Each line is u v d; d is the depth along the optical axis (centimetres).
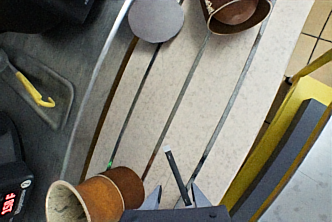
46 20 25.8
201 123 25.7
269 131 76.9
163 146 27.7
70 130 27.4
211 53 25.6
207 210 13.5
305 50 88.0
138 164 29.2
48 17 25.4
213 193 24.4
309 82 69.5
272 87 22.2
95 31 26.6
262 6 20.2
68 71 28.5
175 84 27.5
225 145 24.3
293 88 73.5
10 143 29.9
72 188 17.8
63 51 29.6
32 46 34.7
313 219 28.3
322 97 67.2
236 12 18.7
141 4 25.4
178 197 26.3
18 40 37.8
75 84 27.5
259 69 23.0
